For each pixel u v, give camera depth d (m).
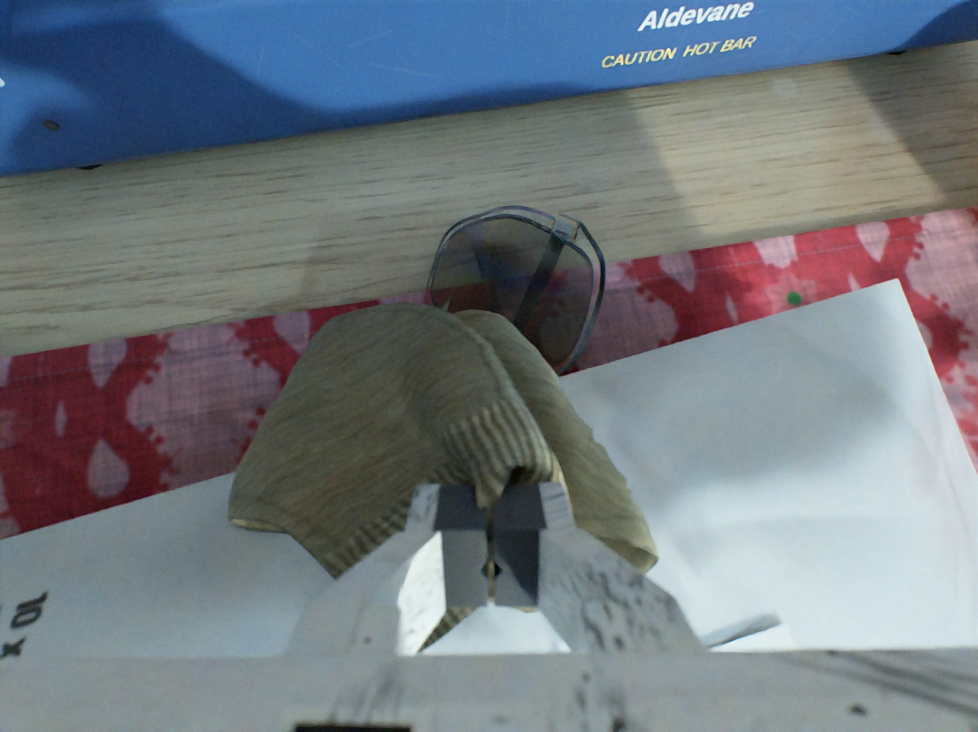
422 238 0.190
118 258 0.184
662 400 0.137
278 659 0.050
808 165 0.203
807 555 0.118
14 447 0.166
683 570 0.116
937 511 0.125
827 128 0.207
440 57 0.166
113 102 0.158
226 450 0.168
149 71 0.151
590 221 0.194
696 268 0.189
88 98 0.155
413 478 0.113
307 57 0.156
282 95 0.168
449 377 0.117
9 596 0.121
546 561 0.081
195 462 0.166
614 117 0.205
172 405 0.171
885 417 0.130
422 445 0.121
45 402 0.170
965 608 0.121
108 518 0.130
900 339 0.146
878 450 0.123
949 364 0.183
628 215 0.195
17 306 0.178
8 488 0.163
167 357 0.174
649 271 0.188
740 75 0.212
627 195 0.197
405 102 0.181
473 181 0.196
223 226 0.188
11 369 0.172
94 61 0.144
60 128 0.164
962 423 0.178
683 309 0.185
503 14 0.155
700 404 0.135
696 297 0.186
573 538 0.079
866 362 0.138
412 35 0.156
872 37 0.195
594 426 0.134
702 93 0.209
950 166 0.205
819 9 0.177
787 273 0.189
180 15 0.137
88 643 0.111
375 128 0.200
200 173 0.193
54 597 0.119
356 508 0.110
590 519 0.106
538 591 0.086
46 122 0.160
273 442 0.124
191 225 0.188
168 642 0.110
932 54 0.218
